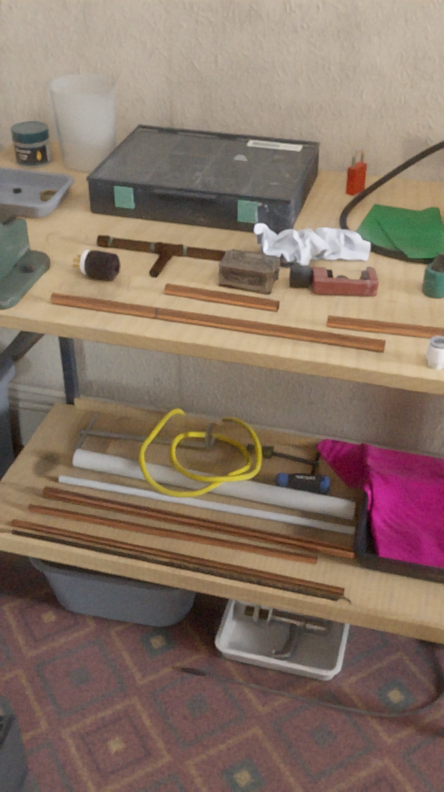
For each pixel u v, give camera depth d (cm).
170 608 176.0
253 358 115.8
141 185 142.6
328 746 160.0
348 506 169.9
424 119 156.2
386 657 175.5
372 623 151.5
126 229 143.5
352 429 199.2
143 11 158.4
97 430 193.9
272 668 172.5
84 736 161.6
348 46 152.6
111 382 210.0
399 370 111.7
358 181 153.3
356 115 159.0
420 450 197.5
